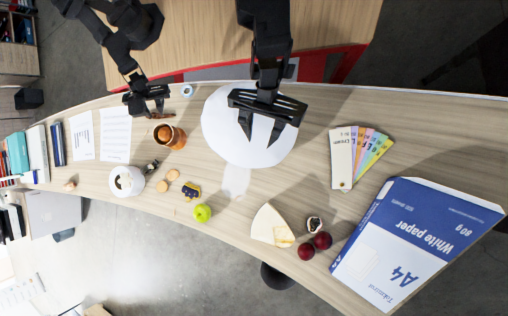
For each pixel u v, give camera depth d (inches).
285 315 32.13
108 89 21.77
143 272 81.79
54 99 67.71
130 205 34.92
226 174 16.83
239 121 6.87
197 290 60.30
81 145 36.48
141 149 25.95
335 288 8.34
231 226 19.84
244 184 15.33
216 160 16.94
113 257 95.42
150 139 23.44
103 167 35.31
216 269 50.35
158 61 12.57
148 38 10.43
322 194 6.92
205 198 21.46
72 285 150.68
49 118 39.03
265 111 4.44
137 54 13.60
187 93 13.85
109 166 33.89
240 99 5.42
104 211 85.18
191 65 10.08
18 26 38.05
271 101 3.78
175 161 22.33
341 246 6.68
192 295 63.14
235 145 10.42
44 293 220.86
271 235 13.31
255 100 4.64
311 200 8.37
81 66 44.95
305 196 8.85
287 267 14.14
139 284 87.35
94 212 91.47
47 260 171.65
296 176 8.82
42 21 35.43
